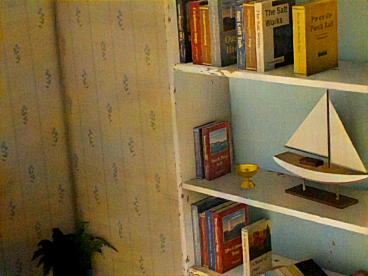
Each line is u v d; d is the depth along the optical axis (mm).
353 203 2723
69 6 3726
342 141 2681
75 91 3839
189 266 3145
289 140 2858
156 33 3386
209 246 3076
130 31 3490
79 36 3727
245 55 2743
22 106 3756
